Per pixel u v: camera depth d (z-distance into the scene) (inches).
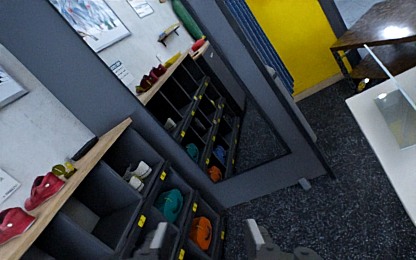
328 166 56.92
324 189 58.28
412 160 18.69
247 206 69.69
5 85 50.72
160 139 60.94
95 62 52.36
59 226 37.18
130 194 48.46
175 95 52.77
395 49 70.96
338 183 57.13
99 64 52.46
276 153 56.72
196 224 61.57
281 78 75.44
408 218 42.35
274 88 48.86
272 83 48.38
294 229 55.17
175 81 50.98
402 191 17.44
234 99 51.00
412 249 38.90
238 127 54.56
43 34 50.70
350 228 47.55
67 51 51.99
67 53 52.25
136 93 54.09
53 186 38.85
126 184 47.34
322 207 55.00
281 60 84.80
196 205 59.64
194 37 45.55
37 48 52.71
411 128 20.87
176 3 42.92
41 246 42.14
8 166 45.38
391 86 26.35
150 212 50.56
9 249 30.96
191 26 44.59
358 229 46.42
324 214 53.40
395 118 22.80
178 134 58.37
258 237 6.25
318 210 55.06
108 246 42.21
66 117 60.02
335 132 70.52
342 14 138.70
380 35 59.71
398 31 56.00
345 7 144.50
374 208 47.48
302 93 94.30
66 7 46.23
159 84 51.97
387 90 26.29
